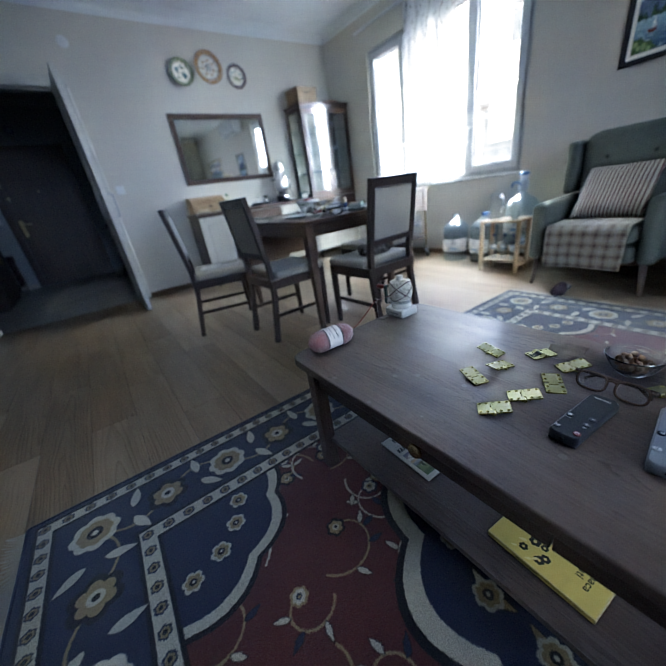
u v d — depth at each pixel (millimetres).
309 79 4599
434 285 2997
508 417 663
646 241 2041
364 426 1182
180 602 860
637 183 2226
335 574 866
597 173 2421
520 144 3106
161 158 3830
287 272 2179
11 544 1103
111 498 1211
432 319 1163
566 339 912
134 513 1135
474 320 1107
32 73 3121
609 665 567
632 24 2324
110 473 1336
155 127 3731
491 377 796
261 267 2359
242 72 4079
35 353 2788
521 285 2676
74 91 3302
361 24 3993
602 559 423
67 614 877
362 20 3965
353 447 1095
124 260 3764
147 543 1025
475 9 3028
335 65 4519
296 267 2218
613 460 543
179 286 4267
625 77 2431
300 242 3475
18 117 5399
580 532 448
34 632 852
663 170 2249
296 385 1746
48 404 1940
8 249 5687
